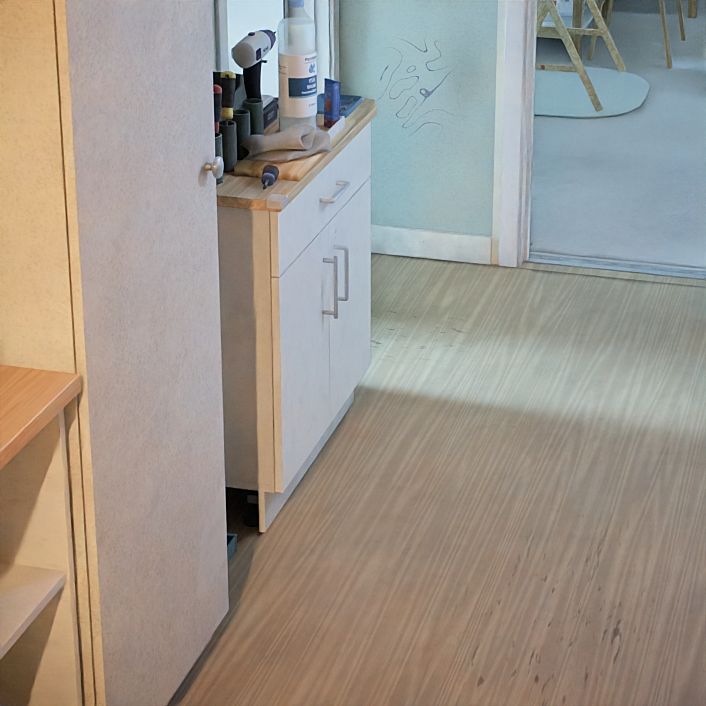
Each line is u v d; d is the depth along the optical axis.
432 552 4.053
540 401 4.785
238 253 3.899
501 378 4.919
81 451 2.932
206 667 3.626
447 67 5.549
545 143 6.911
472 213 5.686
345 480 4.367
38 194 2.794
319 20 5.533
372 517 4.199
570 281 5.586
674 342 5.153
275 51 5.548
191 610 3.466
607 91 7.543
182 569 3.395
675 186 6.444
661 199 6.311
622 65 7.800
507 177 5.602
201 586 3.509
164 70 3.078
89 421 2.909
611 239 5.935
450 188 5.677
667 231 6.009
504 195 5.623
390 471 4.412
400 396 4.809
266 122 4.298
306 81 4.129
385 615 3.809
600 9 7.973
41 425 2.734
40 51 2.713
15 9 2.701
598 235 5.970
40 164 2.776
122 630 3.131
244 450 4.057
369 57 5.604
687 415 4.712
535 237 5.948
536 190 6.393
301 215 4.008
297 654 3.671
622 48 8.272
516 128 5.542
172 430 3.276
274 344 3.952
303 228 4.032
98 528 2.985
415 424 4.653
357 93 5.654
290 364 4.033
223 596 3.644
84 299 2.844
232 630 3.752
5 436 2.650
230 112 3.984
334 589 3.904
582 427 4.643
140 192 3.025
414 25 5.533
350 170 4.359
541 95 7.480
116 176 2.921
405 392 4.832
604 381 4.905
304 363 4.138
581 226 6.049
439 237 5.727
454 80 5.557
